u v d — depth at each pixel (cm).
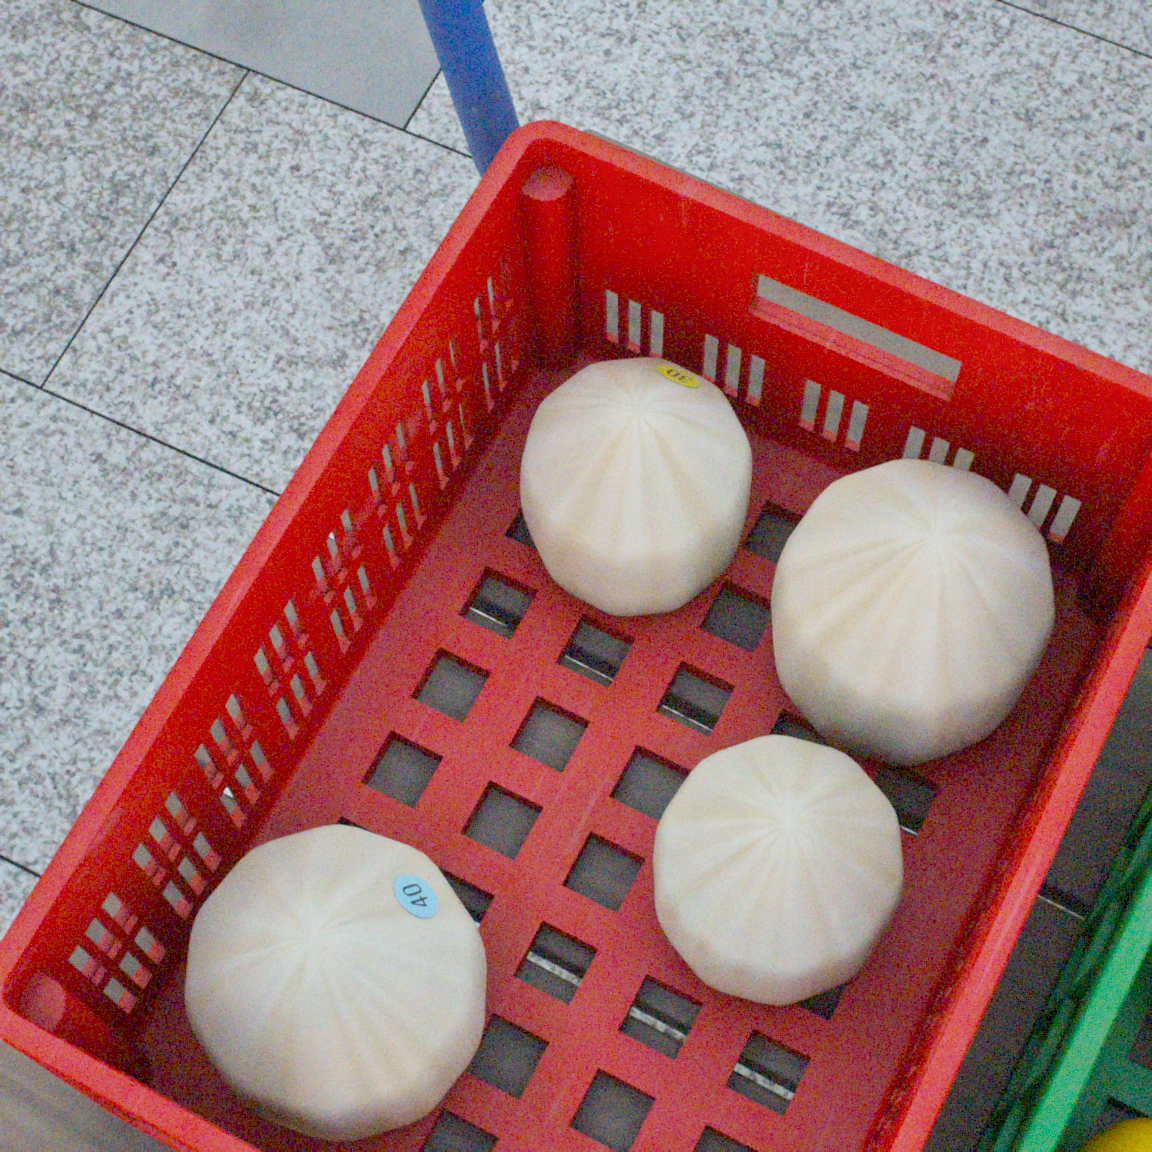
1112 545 81.7
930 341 78.3
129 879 73.3
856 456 89.1
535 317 89.0
